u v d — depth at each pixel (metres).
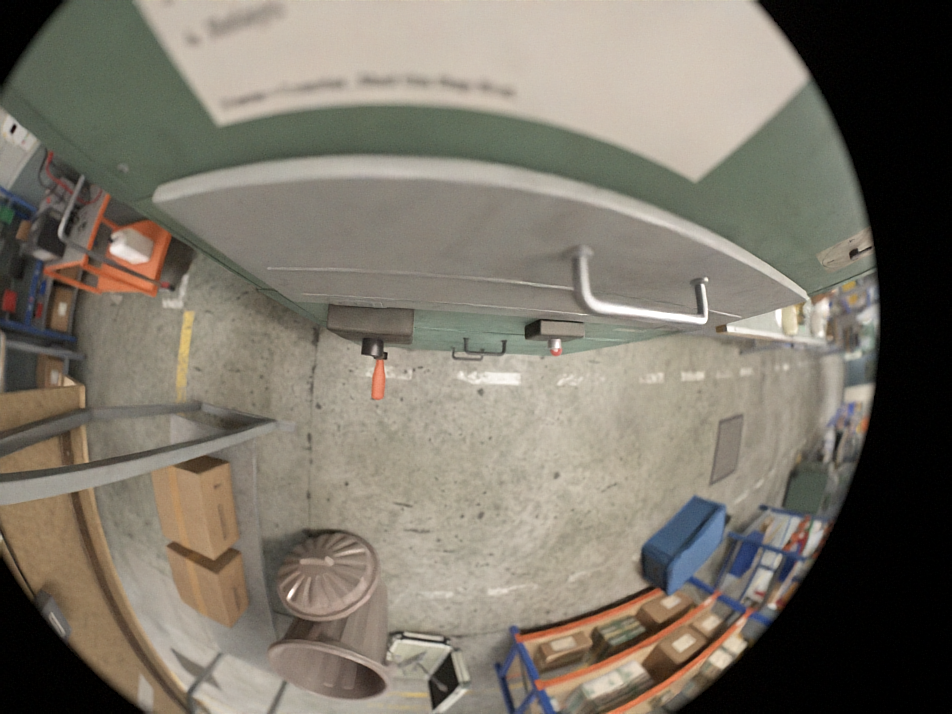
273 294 0.441
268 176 0.130
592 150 0.107
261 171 0.131
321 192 0.145
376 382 0.618
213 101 0.085
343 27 0.062
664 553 0.837
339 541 1.001
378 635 0.662
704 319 0.170
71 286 1.280
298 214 0.168
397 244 0.208
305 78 0.083
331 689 0.449
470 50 0.070
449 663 0.814
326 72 0.082
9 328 0.634
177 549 0.683
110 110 0.062
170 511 0.700
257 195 0.144
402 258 0.234
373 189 0.142
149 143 0.097
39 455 0.223
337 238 0.202
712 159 0.074
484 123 0.107
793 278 0.118
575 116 0.089
